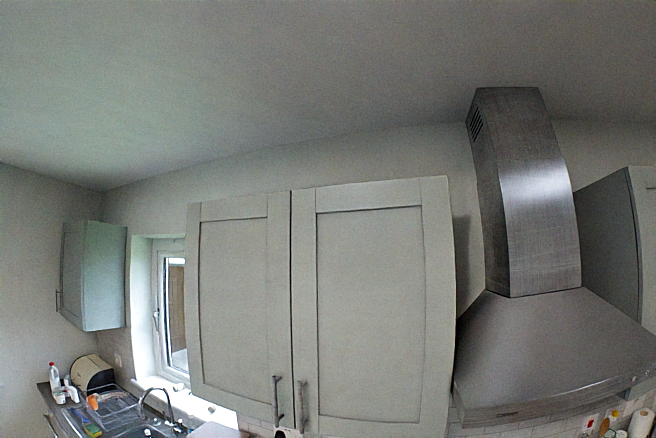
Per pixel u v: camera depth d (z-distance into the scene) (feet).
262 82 2.287
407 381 1.672
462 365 1.607
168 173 4.521
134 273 4.590
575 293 1.497
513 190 1.926
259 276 2.239
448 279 1.715
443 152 2.948
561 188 1.752
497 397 1.087
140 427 2.966
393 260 1.900
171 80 2.062
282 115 2.918
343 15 1.520
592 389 0.795
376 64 2.052
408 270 1.849
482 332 1.759
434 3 1.323
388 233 1.950
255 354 2.113
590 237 1.906
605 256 1.624
